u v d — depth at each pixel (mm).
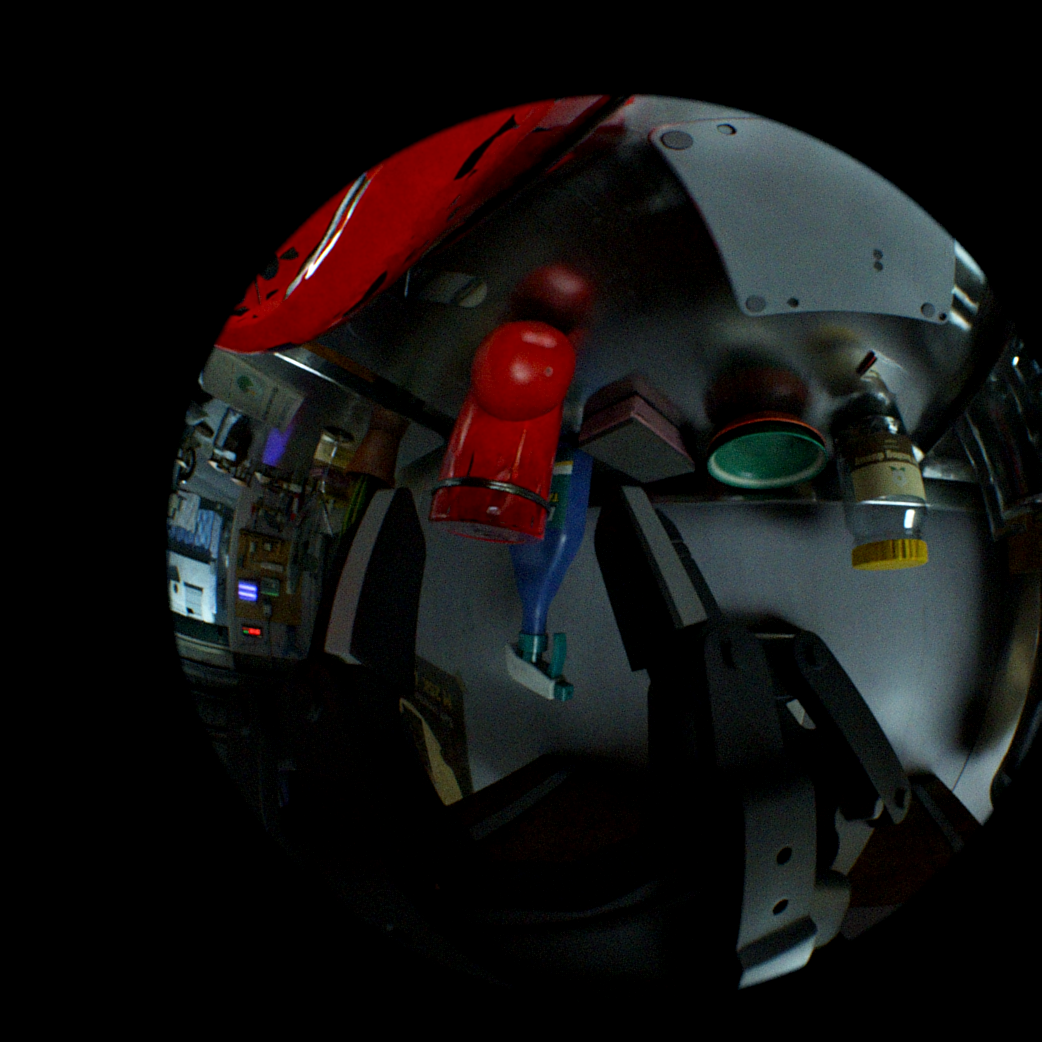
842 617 243
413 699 530
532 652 273
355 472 306
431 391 185
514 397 119
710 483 301
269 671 1174
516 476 166
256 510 1161
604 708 336
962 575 165
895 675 196
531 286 102
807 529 277
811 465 214
